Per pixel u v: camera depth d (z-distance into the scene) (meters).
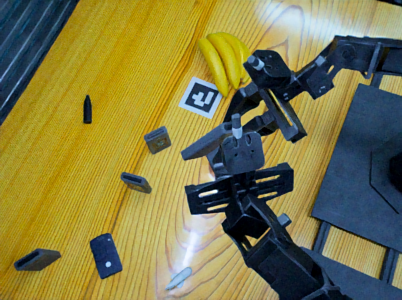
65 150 1.012
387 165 0.934
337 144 0.964
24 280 0.917
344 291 0.861
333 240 0.919
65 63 1.091
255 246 0.452
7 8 1.163
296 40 1.089
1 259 0.933
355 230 0.899
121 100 1.051
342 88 1.039
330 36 1.089
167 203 0.959
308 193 0.955
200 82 1.060
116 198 0.968
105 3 1.148
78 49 1.104
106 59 1.091
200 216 0.946
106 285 0.906
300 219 0.936
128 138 1.016
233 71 0.982
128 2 1.147
